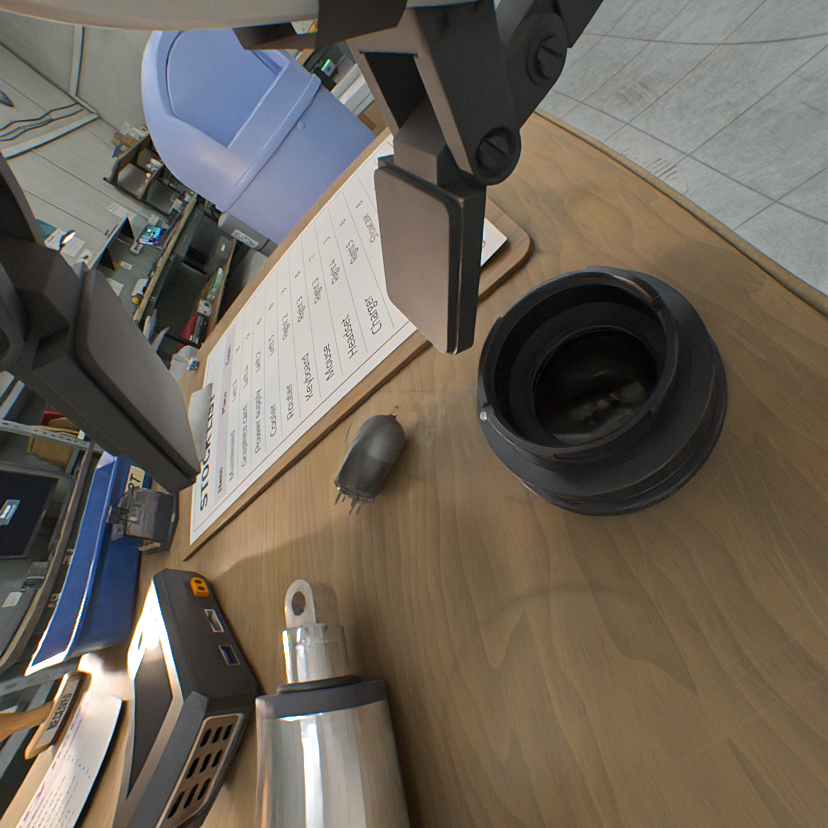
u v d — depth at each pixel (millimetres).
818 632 55
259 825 72
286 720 81
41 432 1507
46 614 1127
